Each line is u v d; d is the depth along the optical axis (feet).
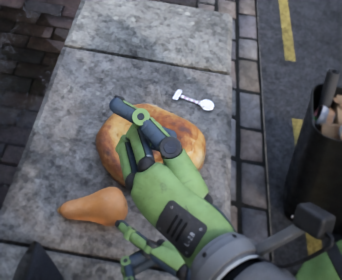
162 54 4.749
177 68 4.631
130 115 1.820
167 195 1.667
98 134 3.829
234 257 1.528
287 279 1.470
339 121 6.716
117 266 3.245
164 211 1.660
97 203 3.321
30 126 8.202
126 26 4.983
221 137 4.094
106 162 3.657
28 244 3.322
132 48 4.762
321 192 6.956
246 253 1.547
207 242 1.614
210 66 4.729
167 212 1.656
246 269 1.497
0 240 3.330
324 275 2.392
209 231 1.618
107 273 3.202
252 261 1.549
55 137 3.911
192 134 3.906
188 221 1.632
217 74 4.629
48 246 3.313
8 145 7.886
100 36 4.836
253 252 1.564
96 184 3.650
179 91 4.405
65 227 3.392
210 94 4.434
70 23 10.181
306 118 7.055
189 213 1.636
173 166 1.719
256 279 1.475
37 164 3.720
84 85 4.340
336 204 7.026
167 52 4.777
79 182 3.648
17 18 10.114
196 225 1.624
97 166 3.761
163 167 1.716
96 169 3.741
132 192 1.734
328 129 6.611
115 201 3.309
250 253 1.553
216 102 4.371
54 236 3.338
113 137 3.778
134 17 5.096
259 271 1.483
